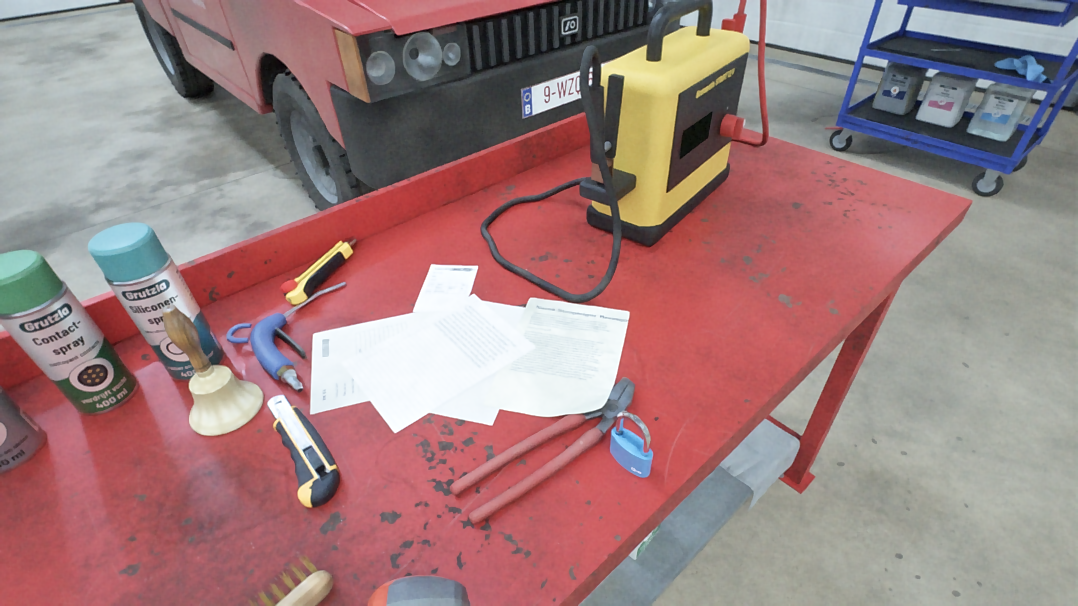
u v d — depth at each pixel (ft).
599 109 2.388
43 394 2.276
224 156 11.051
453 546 1.737
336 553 1.729
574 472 1.930
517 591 1.627
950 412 5.733
